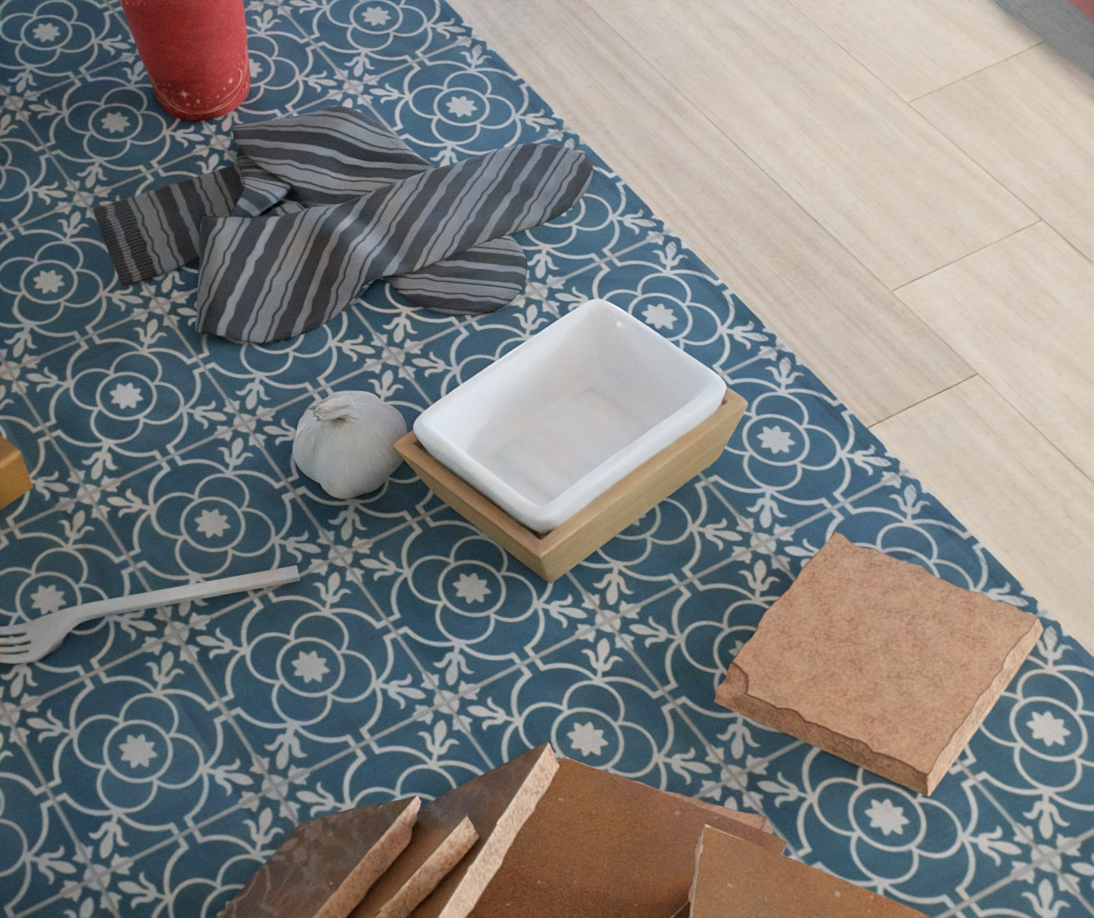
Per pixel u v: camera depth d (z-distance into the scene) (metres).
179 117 1.366
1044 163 2.667
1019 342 2.484
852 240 2.610
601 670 1.077
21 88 1.401
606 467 1.090
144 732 1.076
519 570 1.121
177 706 1.084
